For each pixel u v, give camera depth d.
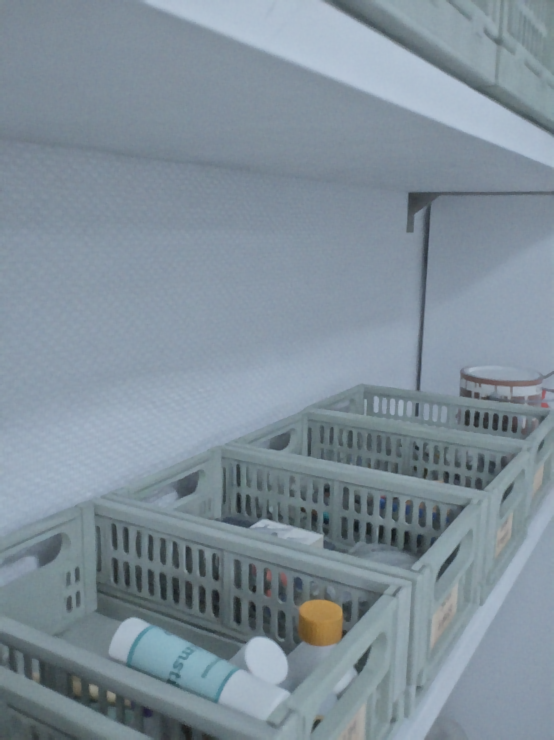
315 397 0.973
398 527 0.633
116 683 0.352
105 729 0.315
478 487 0.796
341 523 0.670
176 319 0.697
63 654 0.370
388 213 1.115
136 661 0.360
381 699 0.446
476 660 1.331
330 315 0.983
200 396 0.746
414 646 0.465
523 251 1.174
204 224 0.718
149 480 0.622
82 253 0.583
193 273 0.712
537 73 0.539
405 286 1.213
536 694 1.284
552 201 1.140
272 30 0.239
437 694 0.520
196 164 0.696
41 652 0.378
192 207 0.698
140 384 0.663
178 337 0.703
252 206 0.788
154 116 0.387
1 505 0.543
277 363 0.874
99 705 0.374
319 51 0.267
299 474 0.675
